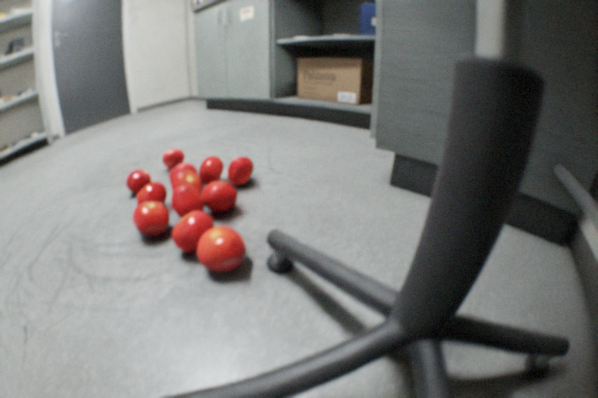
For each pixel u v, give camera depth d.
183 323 0.277
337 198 0.562
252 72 1.357
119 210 0.514
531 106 0.071
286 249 0.314
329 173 0.685
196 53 1.586
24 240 0.379
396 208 0.524
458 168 0.105
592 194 0.292
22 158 1.217
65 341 0.210
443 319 0.143
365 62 1.100
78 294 0.286
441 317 0.142
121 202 0.549
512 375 0.178
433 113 0.474
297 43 1.242
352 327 0.279
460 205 0.108
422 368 0.142
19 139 1.281
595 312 0.187
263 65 1.288
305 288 0.338
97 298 0.288
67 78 1.515
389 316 0.193
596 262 0.231
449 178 0.112
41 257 0.341
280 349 0.255
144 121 1.668
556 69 0.255
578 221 0.338
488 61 0.074
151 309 0.289
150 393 0.187
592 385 0.104
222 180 0.649
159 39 2.133
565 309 0.229
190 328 0.271
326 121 1.290
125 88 2.081
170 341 0.251
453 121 0.104
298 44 1.291
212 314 0.294
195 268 0.366
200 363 0.231
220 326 0.278
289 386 0.149
